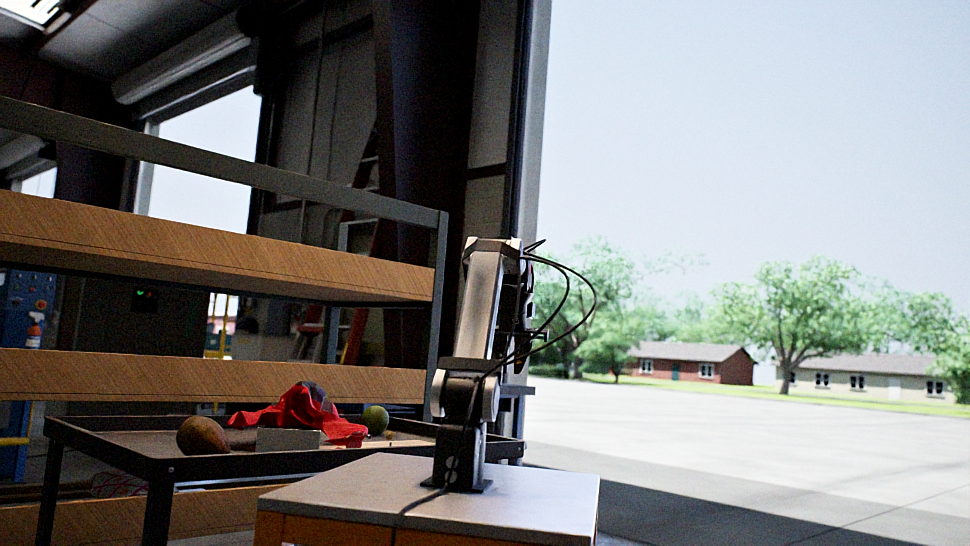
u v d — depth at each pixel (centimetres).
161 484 108.8
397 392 218.9
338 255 205.1
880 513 600.0
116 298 687.3
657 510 541.3
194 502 173.7
